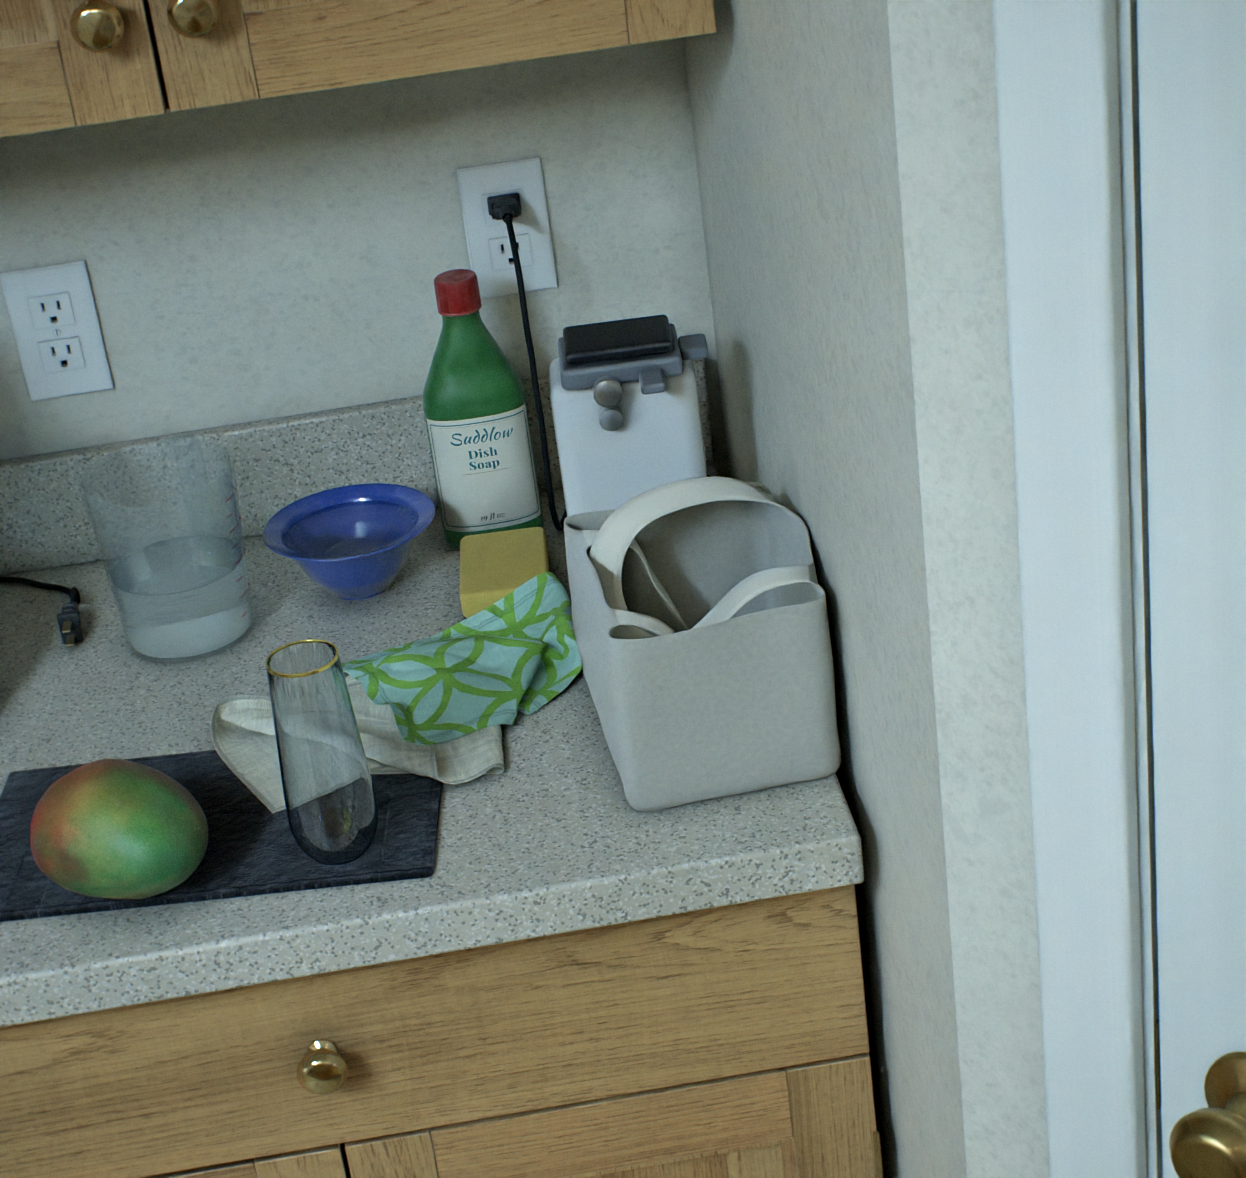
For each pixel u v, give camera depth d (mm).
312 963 1628
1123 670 1253
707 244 2095
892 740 1528
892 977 1694
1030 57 1130
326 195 2053
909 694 1438
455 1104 1736
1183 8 1091
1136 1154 1394
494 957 1686
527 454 2060
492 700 1820
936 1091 1578
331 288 2089
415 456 2144
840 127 1365
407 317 2108
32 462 2104
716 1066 1750
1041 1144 1458
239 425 2123
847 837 1639
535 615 1941
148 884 1615
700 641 1639
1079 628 1254
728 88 1802
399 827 1704
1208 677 1238
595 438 1876
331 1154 1742
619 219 2093
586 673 1721
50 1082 1686
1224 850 1279
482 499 2063
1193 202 1129
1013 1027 1430
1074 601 1249
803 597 1791
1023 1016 1421
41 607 2083
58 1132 1705
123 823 1614
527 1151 1762
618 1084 1746
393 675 1860
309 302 2092
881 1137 1892
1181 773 1275
